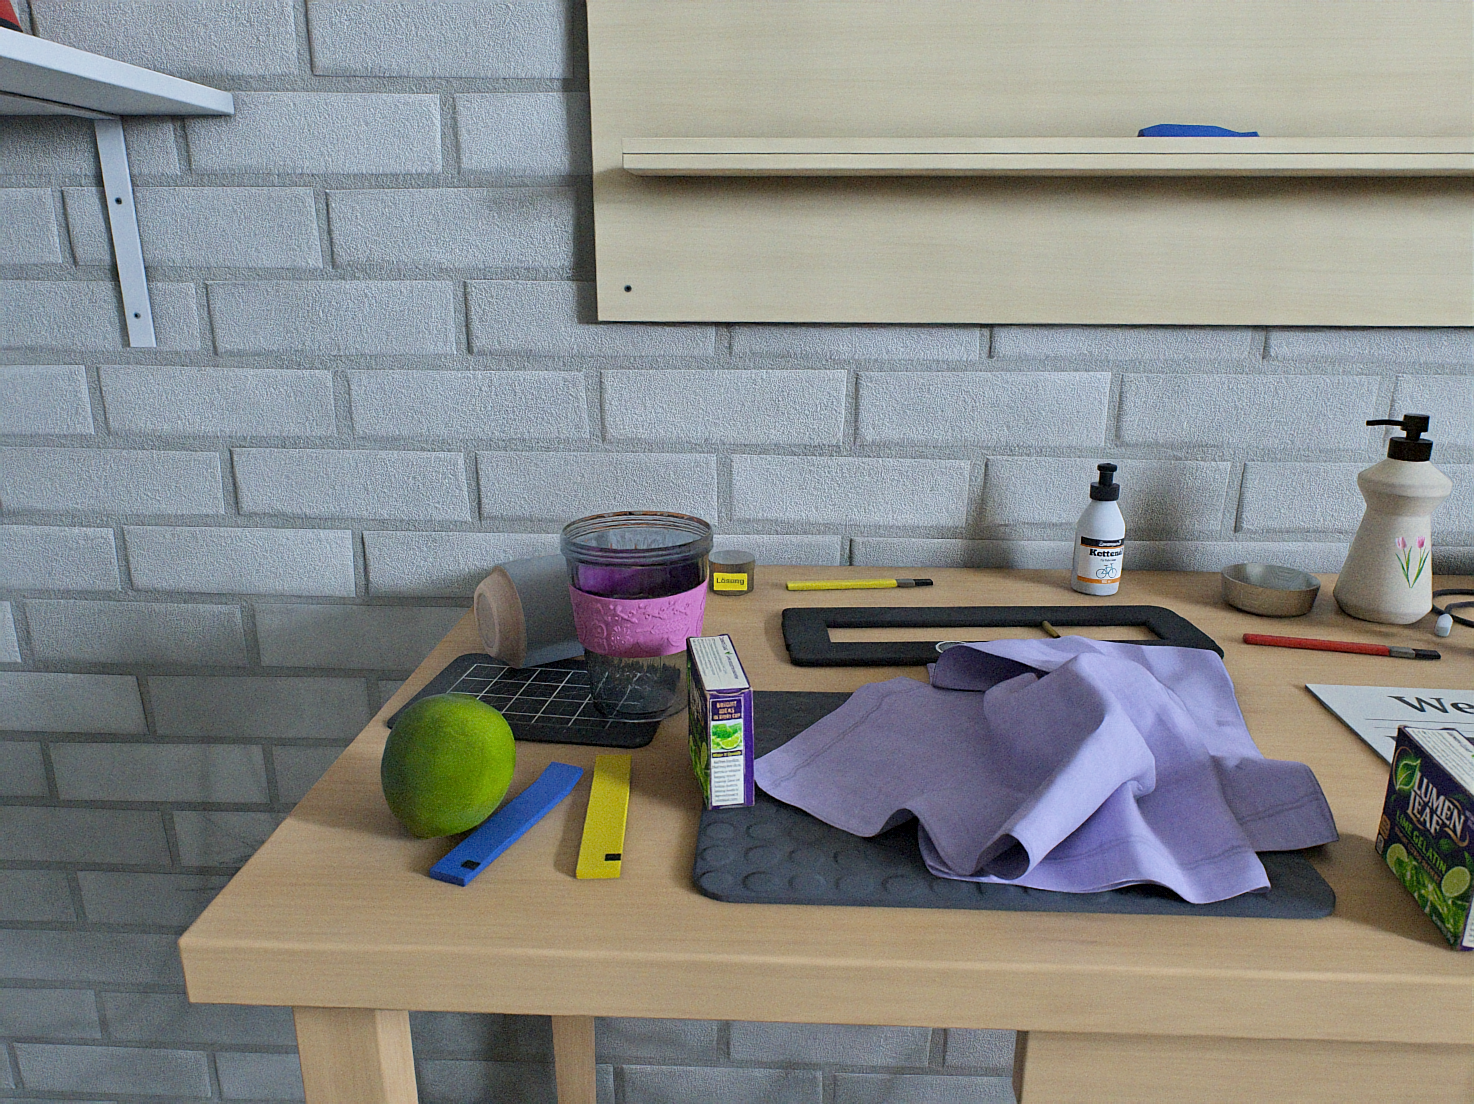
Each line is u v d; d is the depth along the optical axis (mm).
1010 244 920
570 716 684
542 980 462
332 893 498
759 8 874
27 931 1204
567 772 600
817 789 579
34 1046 1250
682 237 930
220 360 1002
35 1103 1274
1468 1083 502
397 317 980
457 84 921
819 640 807
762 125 900
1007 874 496
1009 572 1004
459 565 1048
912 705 671
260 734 1113
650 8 877
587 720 679
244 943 464
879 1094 1214
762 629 850
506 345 982
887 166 827
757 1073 1216
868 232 922
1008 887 498
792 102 894
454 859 518
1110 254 919
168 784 1136
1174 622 849
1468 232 901
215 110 903
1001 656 682
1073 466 994
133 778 1136
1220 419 975
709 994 460
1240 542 1011
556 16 899
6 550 1065
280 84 927
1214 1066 506
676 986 460
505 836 538
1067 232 915
